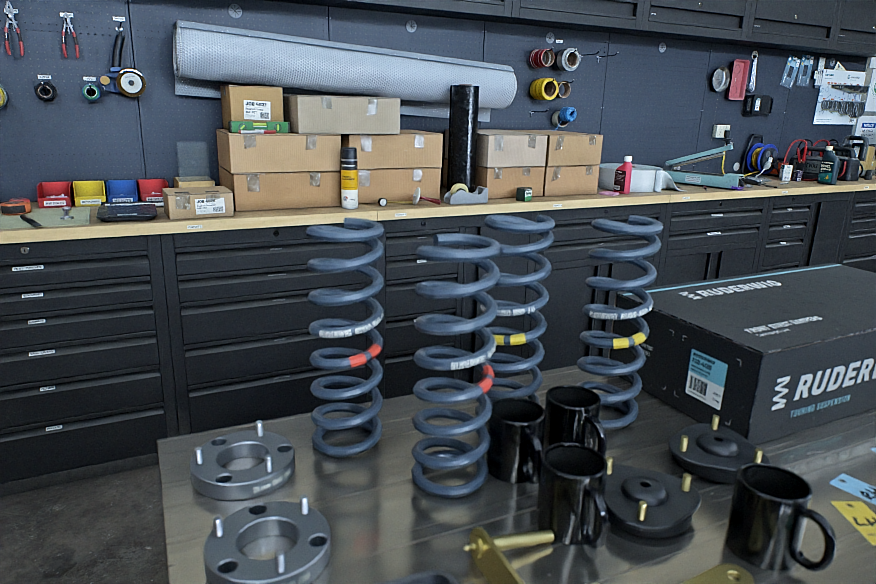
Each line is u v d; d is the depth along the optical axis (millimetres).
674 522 782
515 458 888
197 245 2275
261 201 2456
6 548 1963
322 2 2673
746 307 1176
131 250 2180
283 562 684
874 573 749
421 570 730
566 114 3376
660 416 1107
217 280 2353
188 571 717
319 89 2682
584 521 770
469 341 2968
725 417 1039
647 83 3724
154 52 2545
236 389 2489
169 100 2616
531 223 943
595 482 758
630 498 822
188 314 2326
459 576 723
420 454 871
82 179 2551
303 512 780
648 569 743
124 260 2191
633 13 3279
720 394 1043
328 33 2840
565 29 3375
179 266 2266
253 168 2410
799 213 3791
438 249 773
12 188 2453
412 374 2845
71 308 2155
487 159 2860
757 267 3750
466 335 2951
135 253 2189
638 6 3257
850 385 1101
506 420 879
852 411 1128
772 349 976
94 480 2315
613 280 1069
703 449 946
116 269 2175
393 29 2957
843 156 4197
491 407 877
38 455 2224
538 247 952
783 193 3650
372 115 2577
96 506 2173
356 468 924
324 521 769
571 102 3518
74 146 2508
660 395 1164
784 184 3839
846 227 4047
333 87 2686
